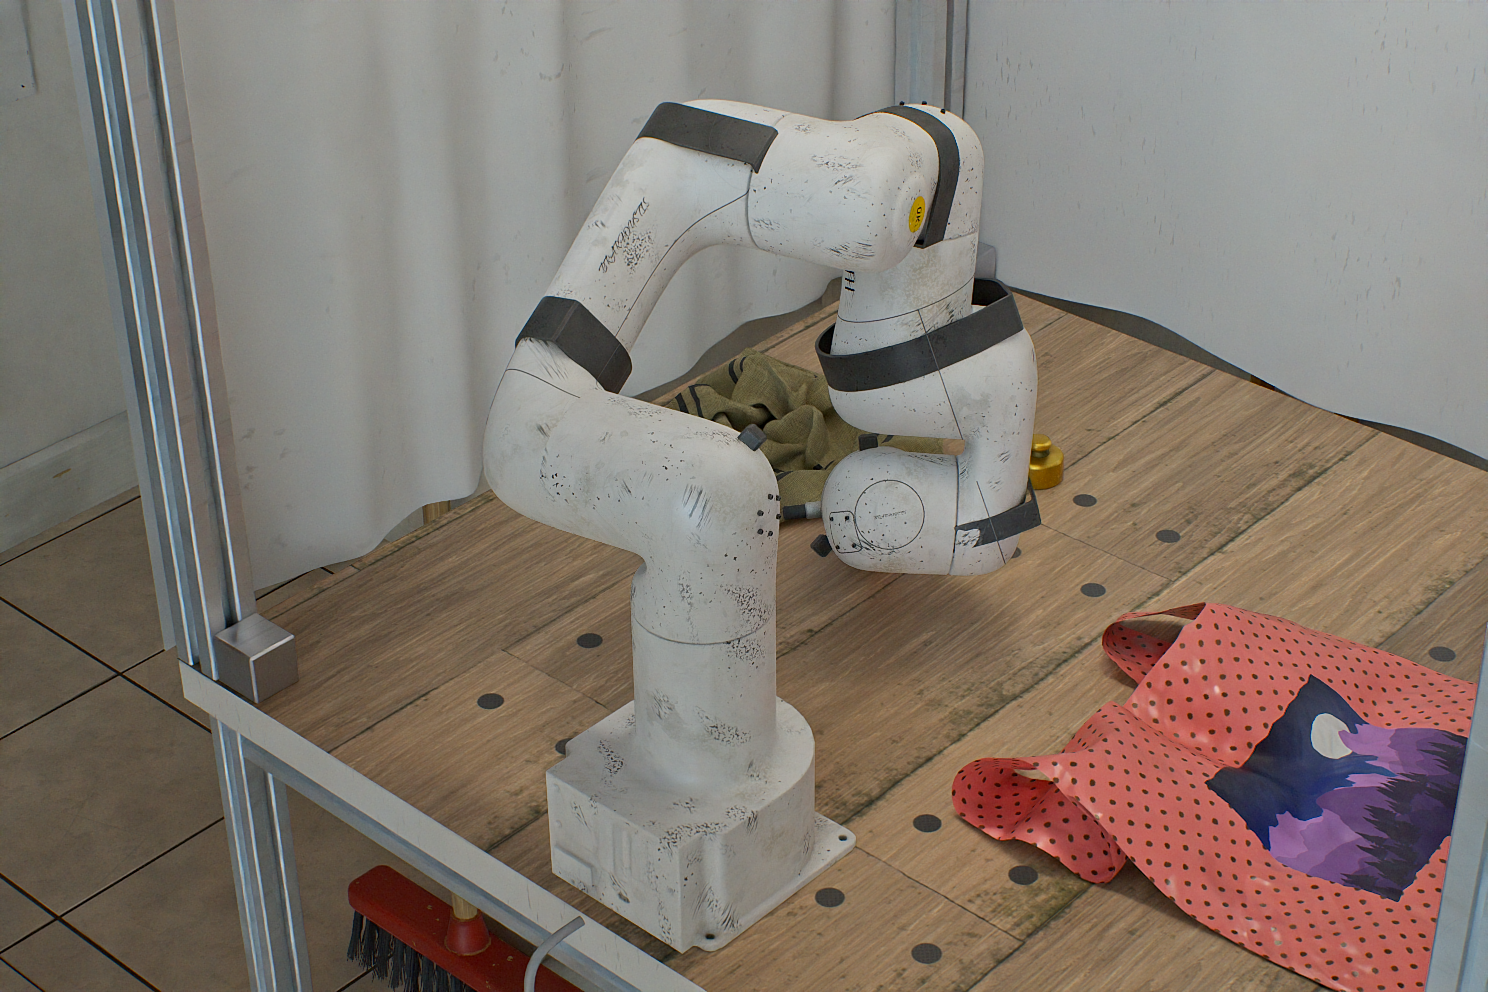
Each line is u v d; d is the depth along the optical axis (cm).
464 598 173.1
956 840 151.2
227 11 154.3
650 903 143.2
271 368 167.2
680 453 134.7
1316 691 159.4
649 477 134.8
